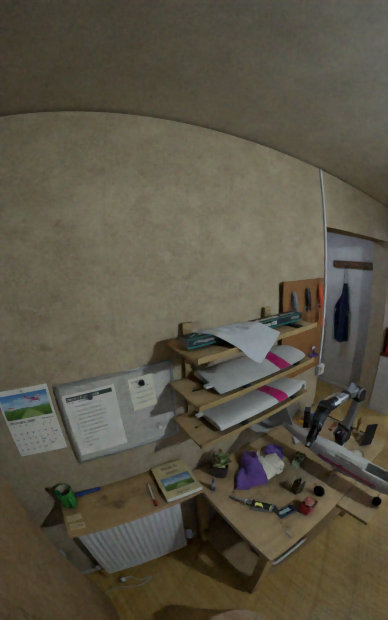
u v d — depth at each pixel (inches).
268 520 33.81
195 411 44.01
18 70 13.04
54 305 30.61
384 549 35.05
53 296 30.35
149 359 39.34
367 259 105.79
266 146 43.86
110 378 36.07
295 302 51.62
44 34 9.39
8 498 18.81
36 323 29.66
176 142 34.66
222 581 39.47
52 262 29.49
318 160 48.27
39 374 30.74
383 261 90.84
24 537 16.89
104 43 13.54
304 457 47.46
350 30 9.05
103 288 33.78
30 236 27.26
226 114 31.66
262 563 29.36
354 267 112.61
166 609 30.94
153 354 39.56
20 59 11.47
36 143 24.39
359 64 13.91
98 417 35.92
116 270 34.28
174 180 35.96
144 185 33.79
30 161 24.73
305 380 64.30
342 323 119.47
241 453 52.66
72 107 24.48
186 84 23.36
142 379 38.83
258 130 36.85
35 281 28.73
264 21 11.16
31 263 28.02
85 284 32.37
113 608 27.47
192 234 39.33
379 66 12.75
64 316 31.57
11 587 7.77
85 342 33.68
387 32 6.84
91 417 35.31
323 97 23.22
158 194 35.17
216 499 40.12
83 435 34.97
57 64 14.72
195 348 35.75
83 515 30.86
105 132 28.89
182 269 39.56
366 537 42.02
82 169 28.76
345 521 50.65
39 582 12.54
